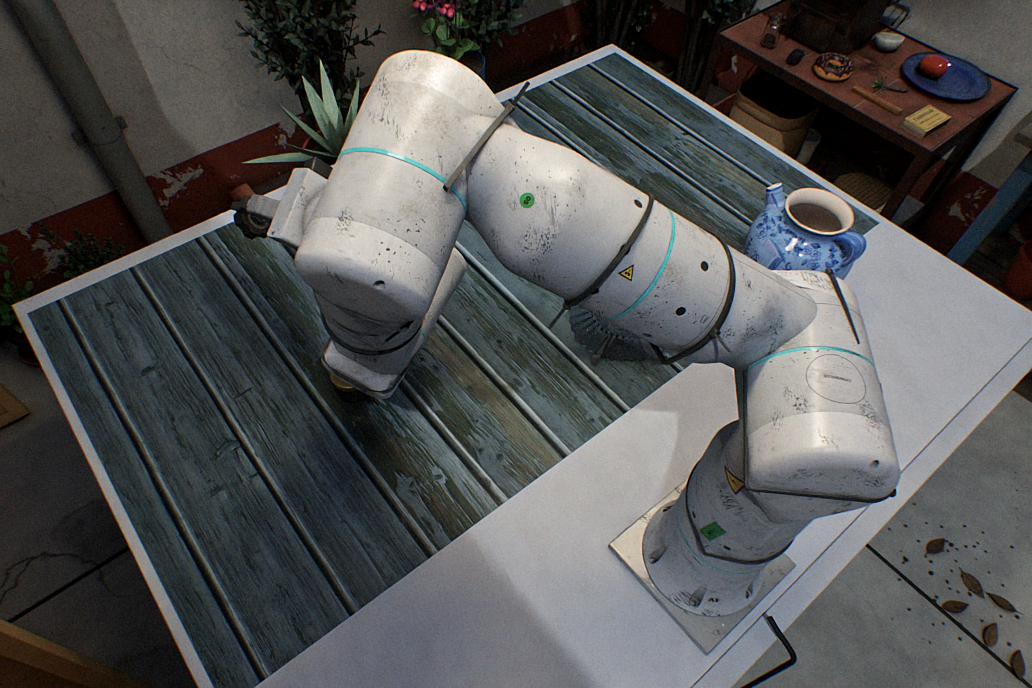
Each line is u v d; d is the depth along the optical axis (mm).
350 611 842
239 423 994
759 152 1420
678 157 1400
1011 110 1945
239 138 2087
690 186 1347
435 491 942
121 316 1102
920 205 2232
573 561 891
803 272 620
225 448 969
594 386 1056
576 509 935
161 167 1980
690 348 556
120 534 1661
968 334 1147
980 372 1100
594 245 491
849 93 1830
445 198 463
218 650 809
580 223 483
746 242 1080
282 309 1123
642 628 844
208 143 2029
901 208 2220
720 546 719
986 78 1862
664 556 843
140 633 1528
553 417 1020
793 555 907
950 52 1990
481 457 976
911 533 1741
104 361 1049
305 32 1767
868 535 931
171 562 869
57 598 1566
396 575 871
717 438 689
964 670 1548
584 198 483
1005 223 2031
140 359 1054
